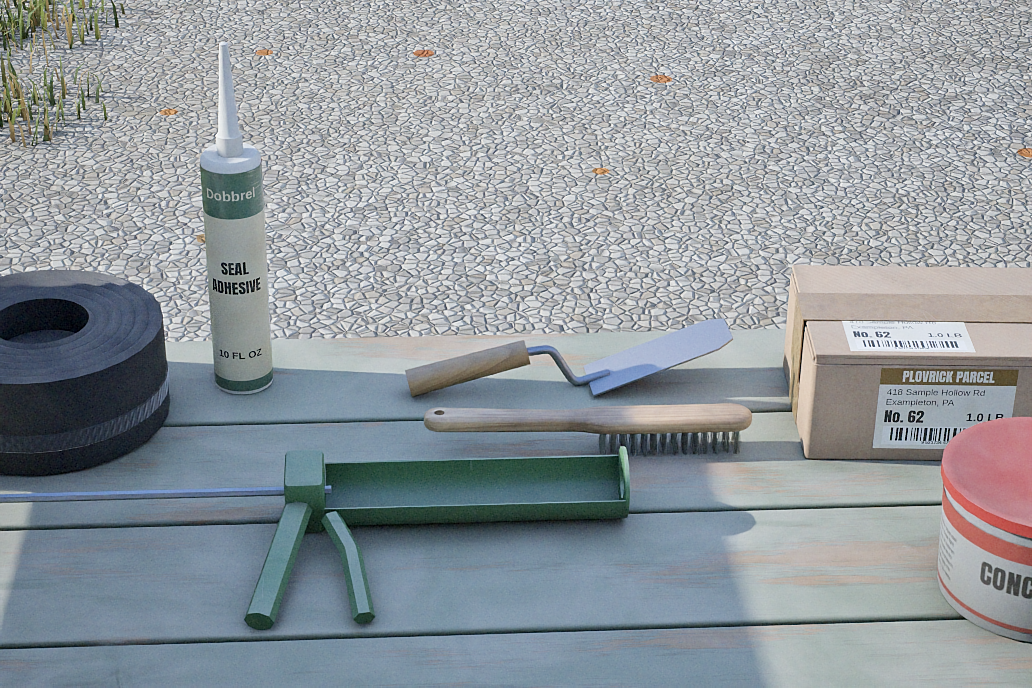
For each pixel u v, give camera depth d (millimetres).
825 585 1495
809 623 1461
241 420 1696
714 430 1639
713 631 1444
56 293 1700
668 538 1547
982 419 1630
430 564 1513
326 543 1536
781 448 1665
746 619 1458
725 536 1551
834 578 1503
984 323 1651
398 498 1576
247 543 1535
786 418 1708
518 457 1576
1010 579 1413
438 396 1734
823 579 1502
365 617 1439
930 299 1684
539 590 1486
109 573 1498
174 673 1395
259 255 1680
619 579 1499
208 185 1643
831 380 1614
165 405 1686
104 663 1404
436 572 1504
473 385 1751
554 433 1682
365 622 1442
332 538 1504
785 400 1735
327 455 1648
